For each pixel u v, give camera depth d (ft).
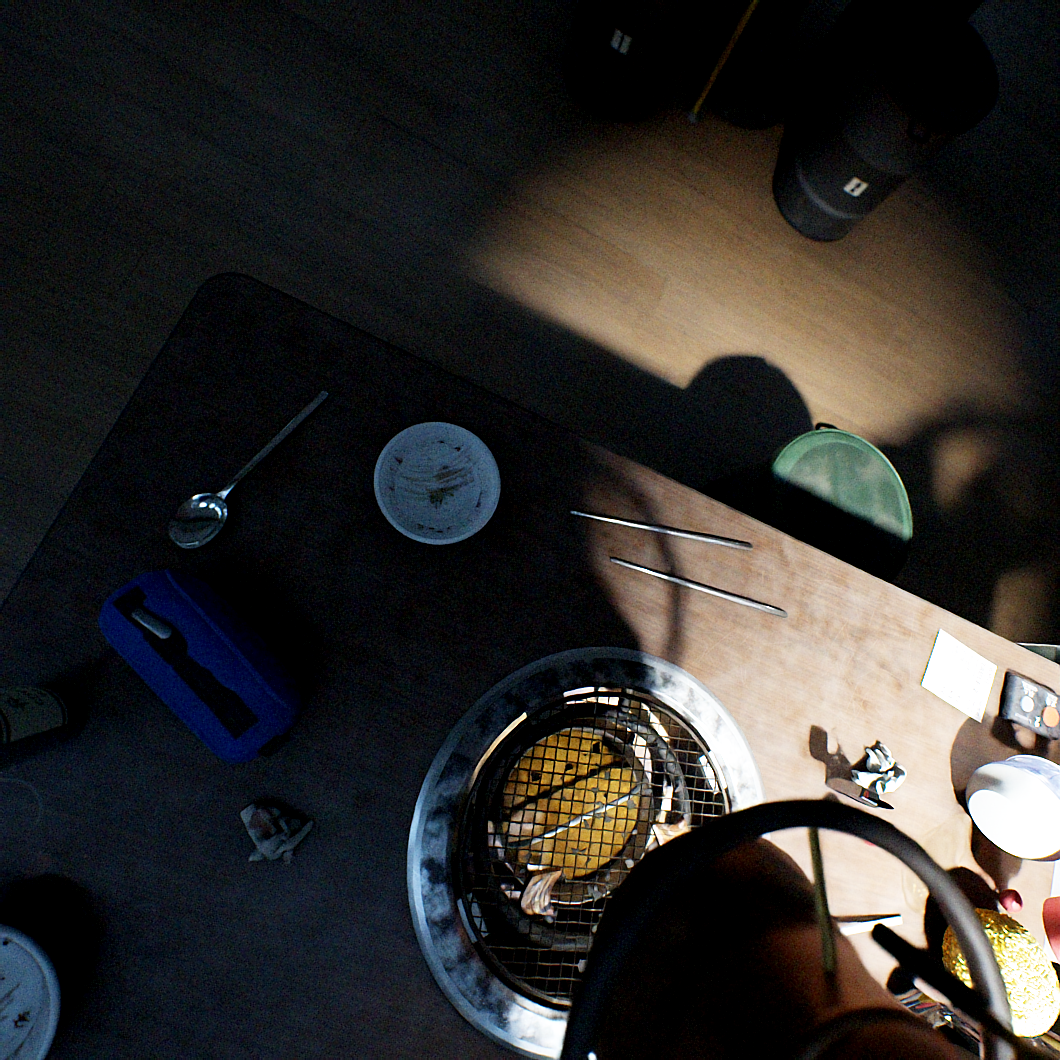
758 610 2.068
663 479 2.055
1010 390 5.873
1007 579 5.461
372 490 1.792
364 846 1.629
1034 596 5.511
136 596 1.315
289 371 1.786
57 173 3.911
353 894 1.603
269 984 1.521
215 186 4.167
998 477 5.641
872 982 0.856
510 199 4.764
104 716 1.523
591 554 1.941
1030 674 2.336
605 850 2.157
